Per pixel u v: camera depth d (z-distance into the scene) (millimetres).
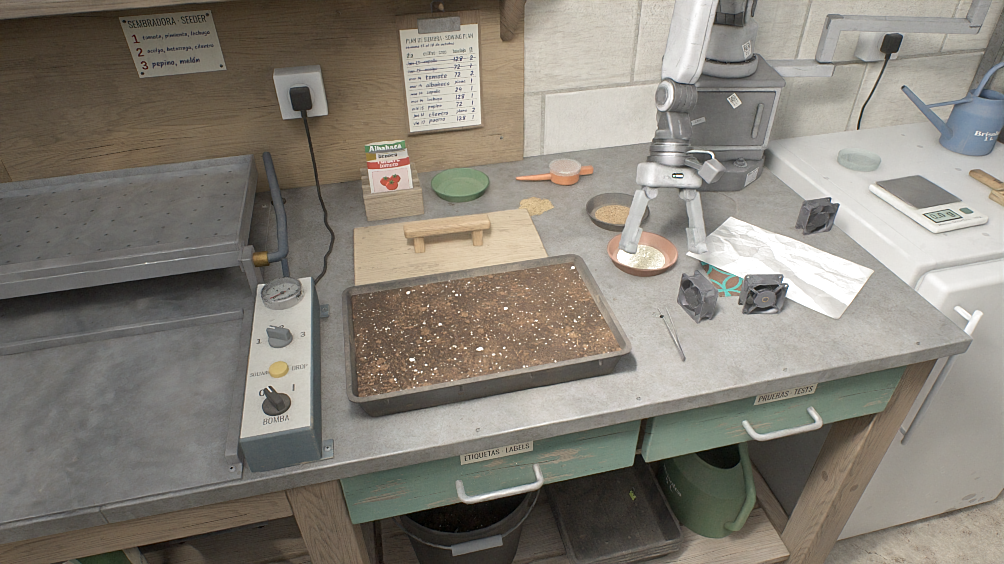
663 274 1073
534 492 1487
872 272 1065
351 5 1148
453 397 840
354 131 1288
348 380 815
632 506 1412
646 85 1402
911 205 1215
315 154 1298
